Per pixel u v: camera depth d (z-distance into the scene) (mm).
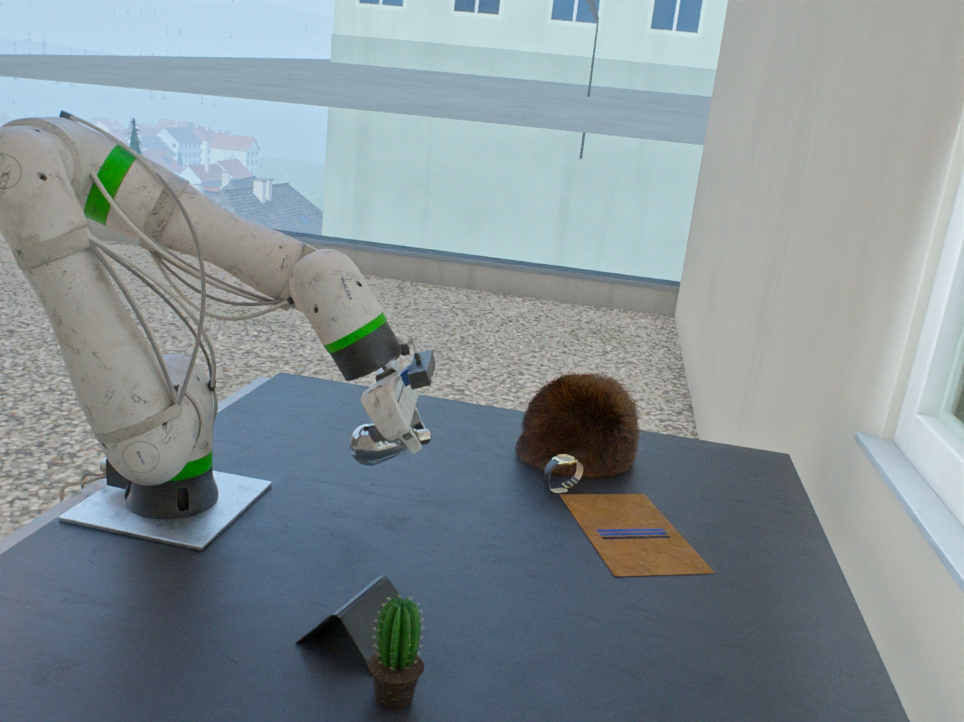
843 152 2125
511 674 1056
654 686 1059
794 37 3104
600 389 1706
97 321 1075
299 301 1191
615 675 1074
